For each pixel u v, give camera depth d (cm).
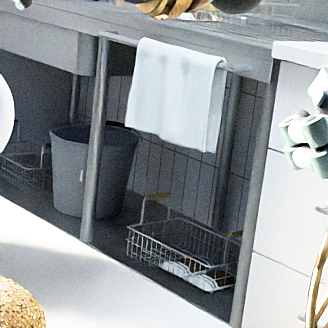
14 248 60.9
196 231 277.9
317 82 44.0
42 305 52.5
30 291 54.2
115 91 337.0
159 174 321.5
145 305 54.2
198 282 229.3
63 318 51.1
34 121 351.5
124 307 53.6
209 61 199.6
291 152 47.2
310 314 89.5
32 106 349.1
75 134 292.9
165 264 243.2
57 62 268.0
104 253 250.1
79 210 276.4
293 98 189.9
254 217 205.8
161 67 212.7
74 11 247.0
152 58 213.8
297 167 47.5
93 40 258.2
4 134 55.0
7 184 302.4
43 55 273.3
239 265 209.9
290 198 192.7
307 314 89.5
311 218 188.7
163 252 256.3
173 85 208.5
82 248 62.4
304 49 184.1
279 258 196.5
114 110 338.4
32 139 353.2
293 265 193.5
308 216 189.3
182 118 207.5
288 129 46.6
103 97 246.9
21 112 346.5
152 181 324.7
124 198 302.6
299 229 191.4
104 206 277.4
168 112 210.1
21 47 282.4
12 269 57.3
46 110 353.8
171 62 208.6
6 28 288.2
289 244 193.9
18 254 59.9
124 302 54.3
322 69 44.0
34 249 61.1
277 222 196.1
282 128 46.9
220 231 280.7
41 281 55.9
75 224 270.9
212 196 301.5
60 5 251.8
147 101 216.1
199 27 226.1
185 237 271.2
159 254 254.4
